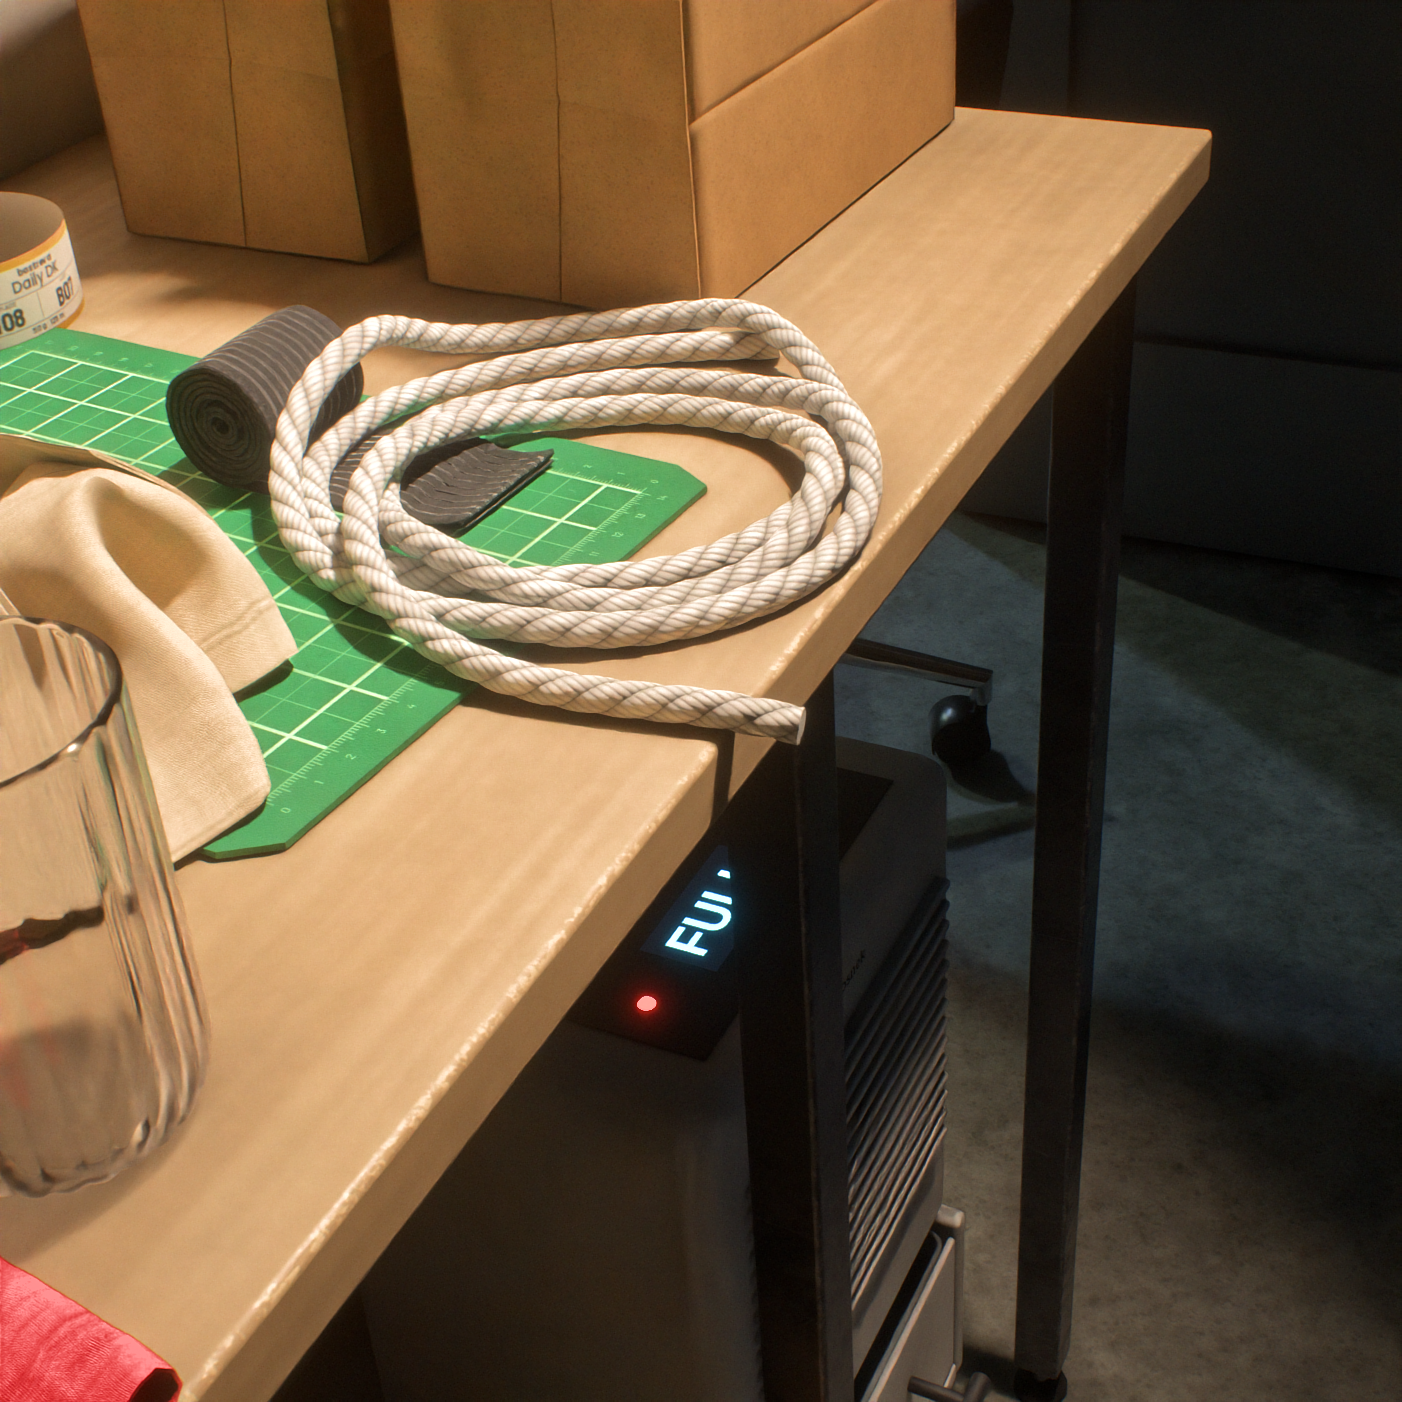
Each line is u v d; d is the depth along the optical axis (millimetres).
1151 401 2157
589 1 701
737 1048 890
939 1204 1228
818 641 573
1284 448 2124
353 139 783
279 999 451
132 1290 385
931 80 878
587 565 578
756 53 730
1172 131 886
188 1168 410
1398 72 1891
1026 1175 1225
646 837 495
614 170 727
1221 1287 1407
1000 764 1929
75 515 531
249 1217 398
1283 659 2048
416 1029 440
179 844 493
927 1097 1120
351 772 517
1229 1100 1553
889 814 1022
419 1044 436
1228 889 1758
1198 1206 1468
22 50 927
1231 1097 1555
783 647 559
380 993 450
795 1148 756
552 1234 932
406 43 736
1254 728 1953
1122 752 1933
